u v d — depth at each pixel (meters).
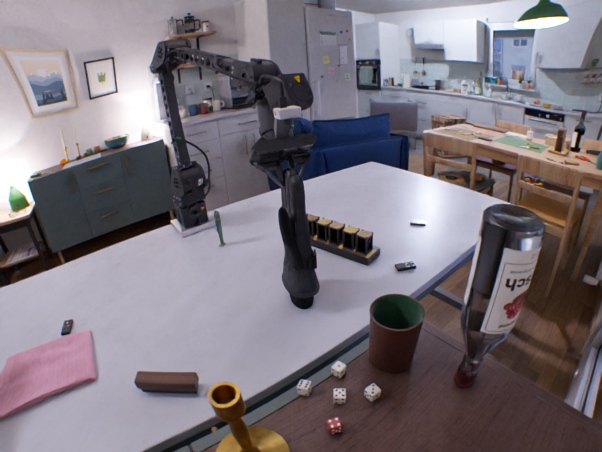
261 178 3.000
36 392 0.443
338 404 0.388
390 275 0.756
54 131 2.170
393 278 0.744
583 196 1.937
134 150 2.355
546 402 0.333
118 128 2.545
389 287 0.716
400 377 0.417
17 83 1.889
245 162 2.841
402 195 1.192
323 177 1.420
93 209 2.280
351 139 2.187
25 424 0.406
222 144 2.647
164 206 2.683
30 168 2.132
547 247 2.099
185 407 0.456
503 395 0.357
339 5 4.826
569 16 3.037
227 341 0.595
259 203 1.197
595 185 1.429
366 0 4.390
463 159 4.269
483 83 4.452
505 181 3.434
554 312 1.492
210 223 1.035
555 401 0.332
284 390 0.544
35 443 0.381
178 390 0.471
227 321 0.646
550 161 1.600
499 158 1.910
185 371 0.526
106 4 2.062
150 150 2.442
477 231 0.915
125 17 2.187
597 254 1.938
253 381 0.509
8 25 1.800
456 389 0.383
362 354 0.468
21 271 2.203
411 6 4.620
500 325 0.302
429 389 0.392
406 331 0.383
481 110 4.245
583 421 0.308
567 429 0.301
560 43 3.169
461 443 0.309
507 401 0.347
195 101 2.918
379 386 0.408
